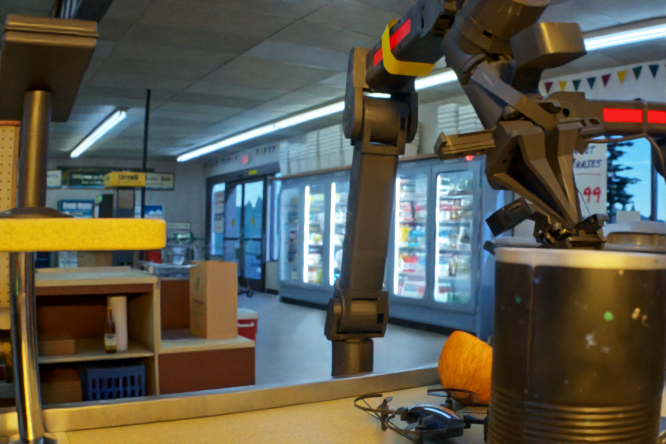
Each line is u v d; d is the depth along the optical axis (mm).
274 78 6820
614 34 4607
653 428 309
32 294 543
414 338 6958
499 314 331
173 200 14437
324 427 687
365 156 793
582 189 6293
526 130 475
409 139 807
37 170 531
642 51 5140
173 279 3737
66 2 5136
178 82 6816
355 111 764
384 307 875
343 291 875
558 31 432
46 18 460
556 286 297
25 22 448
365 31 5163
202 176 14821
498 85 493
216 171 14056
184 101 7871
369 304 873
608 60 5562
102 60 5654
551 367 301
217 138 11121
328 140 9116
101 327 3484
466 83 540
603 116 811
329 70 6497
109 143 11177
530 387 308
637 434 300
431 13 550
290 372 5045
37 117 525
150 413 665
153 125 9535
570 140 493
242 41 5386
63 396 2912
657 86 5371
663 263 299
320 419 717
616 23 4513
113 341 3028
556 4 4247
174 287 3749
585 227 746
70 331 3368
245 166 12720
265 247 11993
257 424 687
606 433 295
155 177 14085
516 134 471
